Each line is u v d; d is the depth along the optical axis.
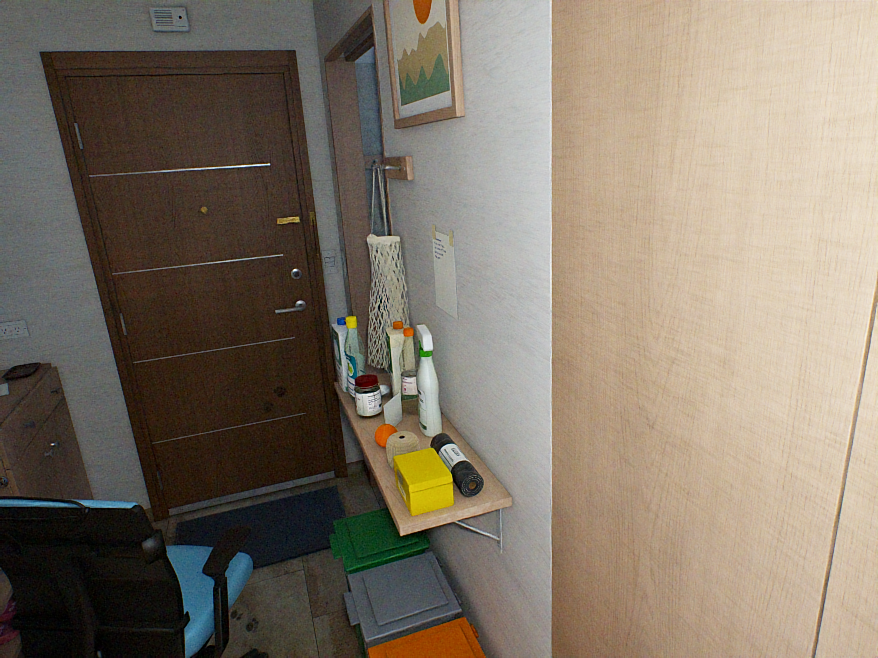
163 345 2.648
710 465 0.609
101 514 1.279
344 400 1.649
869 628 0.464
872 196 0.411
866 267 0.423
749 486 0.562
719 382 0.578
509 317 1.036
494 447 1.209
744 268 0.528
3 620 1.931
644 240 0.654
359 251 2.660
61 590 1.359
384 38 1.522
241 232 2.632
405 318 1.747
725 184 0.533
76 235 2.416
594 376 0.798
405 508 1.134
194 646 1.488
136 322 2.584
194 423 2.791
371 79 2.638
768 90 0.477
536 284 0.918
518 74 0.869
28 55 2.205
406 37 1.311
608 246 0.721
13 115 2.238
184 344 2.678
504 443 1.152
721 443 0.589
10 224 2.328
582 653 0.966
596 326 0.774
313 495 2.962
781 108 0.468
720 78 0.521
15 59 2.195
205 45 2.391
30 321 2.443
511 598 1.252
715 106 0.531
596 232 0.741
